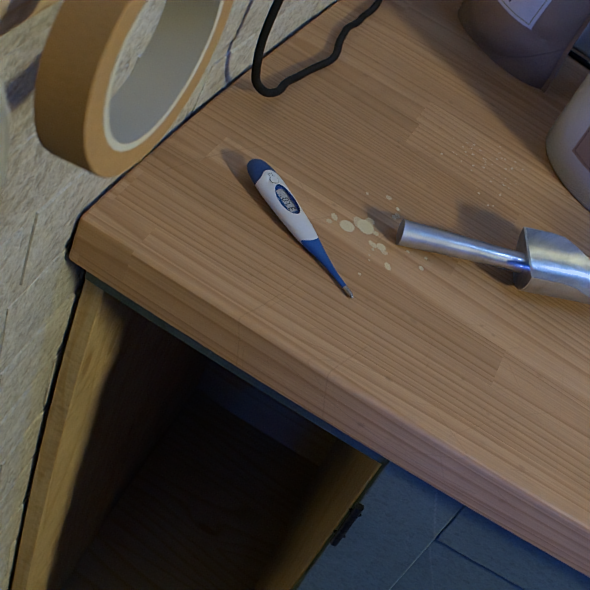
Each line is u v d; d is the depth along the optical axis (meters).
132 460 1.259
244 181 0.667
